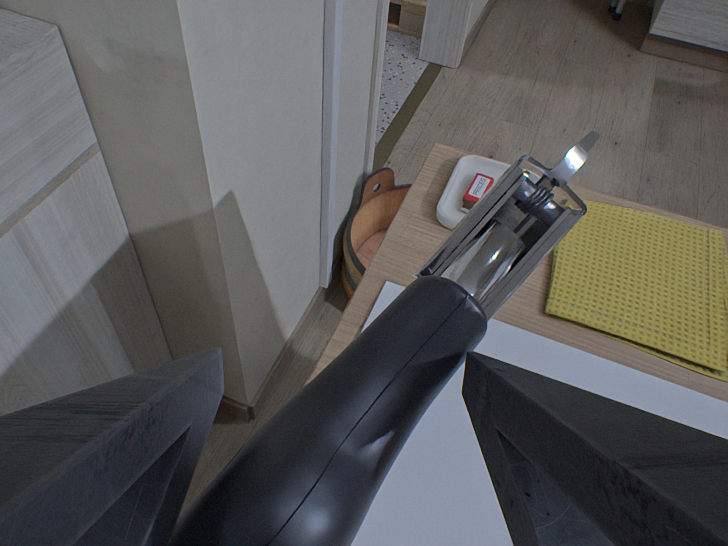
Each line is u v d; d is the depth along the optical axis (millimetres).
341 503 98
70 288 899
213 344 1178
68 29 715
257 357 1277
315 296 1541
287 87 957
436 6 2262
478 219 130
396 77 2354
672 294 496
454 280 123
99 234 921
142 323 1132
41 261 821
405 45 2516
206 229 902
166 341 1257
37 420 71
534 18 2743
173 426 90
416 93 2287
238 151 871
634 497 61
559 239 130
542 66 2475
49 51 714
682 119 2287
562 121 2230
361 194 1546
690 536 52
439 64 2429
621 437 71
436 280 115
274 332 1331
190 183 837
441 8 2260
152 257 1027
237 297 1056
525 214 141
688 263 520
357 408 110
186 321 1152
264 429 107
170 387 88
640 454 66
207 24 690
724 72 2534
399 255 514
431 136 2121
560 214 130
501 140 2132
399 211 550
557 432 78
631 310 482
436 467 391
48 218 806
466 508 375
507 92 2333
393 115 2189
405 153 2051
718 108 2352
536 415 84
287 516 93
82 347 977
